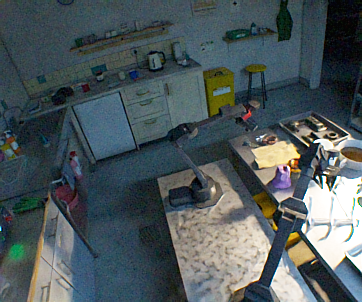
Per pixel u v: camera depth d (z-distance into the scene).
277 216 0.754
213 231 1.145
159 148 3.178
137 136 3.081
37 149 1.898
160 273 1.805
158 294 1.668
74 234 1.677
